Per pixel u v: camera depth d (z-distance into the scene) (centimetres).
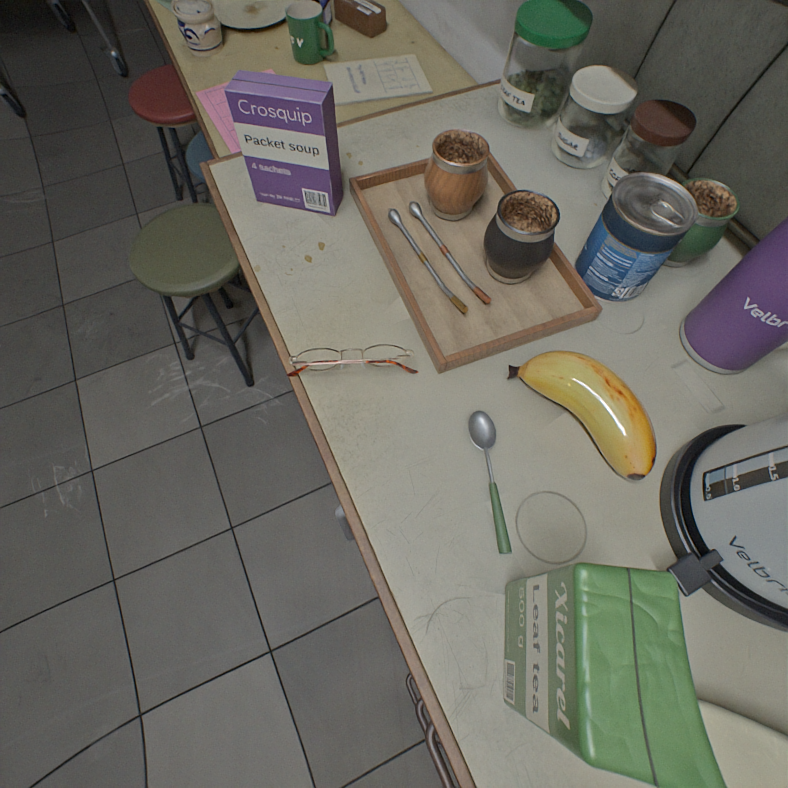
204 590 123.0
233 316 162.2
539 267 56.2
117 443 141.1
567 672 24.6
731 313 44.4
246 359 154.6
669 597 24.7
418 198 61.3
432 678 37.6
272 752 107.1
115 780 105.7
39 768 107.5
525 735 35.8
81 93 219.4
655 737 22.1
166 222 118.5
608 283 52.1
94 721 110.0
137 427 143.5
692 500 40.7
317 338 52.1
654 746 21.9
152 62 231.8
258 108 49.2
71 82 222.8
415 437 46.9
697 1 56.2
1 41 230.6
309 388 49.3
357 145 66.7
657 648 23.7
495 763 35.0
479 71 97.4
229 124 91.8
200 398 148.1
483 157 52.0
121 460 138.8
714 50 55.6
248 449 140.5
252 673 114.5
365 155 65.8
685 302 54.6
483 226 59.1
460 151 57.0
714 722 33.5
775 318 41.5
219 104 94.8
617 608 24.5
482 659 38.2
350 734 108.8
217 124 91.8
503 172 61.2
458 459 45.9
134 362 153.8
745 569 36.5
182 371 152.3
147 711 110.7
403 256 56.9
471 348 49.1
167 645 116.9
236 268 113.4
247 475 136.9
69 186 191.5
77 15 245.0
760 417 48.0
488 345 49.2
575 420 47.8
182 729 109.1
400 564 41.5
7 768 108.1
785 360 51.2
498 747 35.5
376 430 47.2
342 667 115.2
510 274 52.5
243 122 51.2
